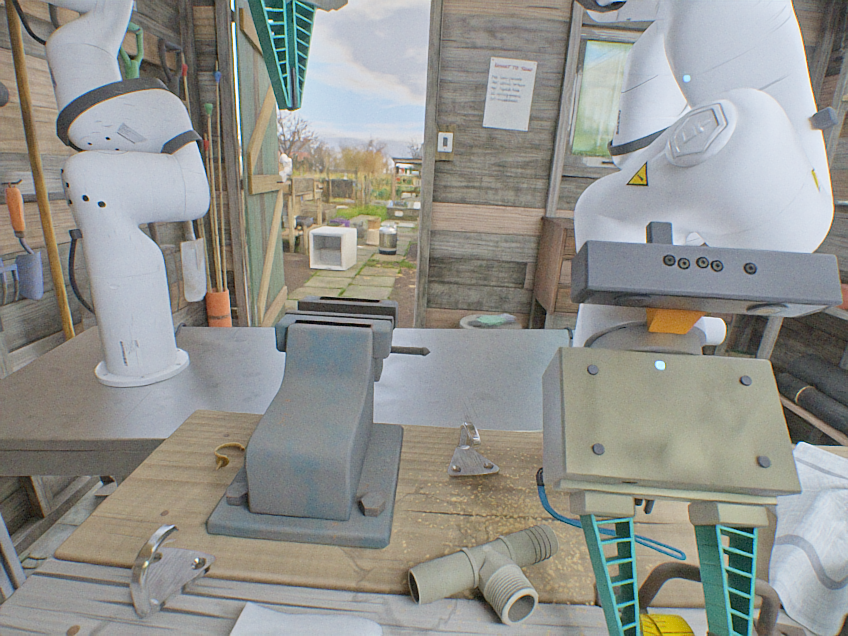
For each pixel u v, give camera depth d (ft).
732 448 0.703
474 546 0.945
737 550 0.678
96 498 4.513
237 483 0.994
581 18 5.714
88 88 1.673
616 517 0.755
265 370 2.097
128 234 1.725
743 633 0.637
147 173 1.724
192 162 1.869
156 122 1.837
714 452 0.703
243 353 2.275
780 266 0.634
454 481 1.151
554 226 5.971
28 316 3.910
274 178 8.743
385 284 14.424
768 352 5.571
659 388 0.761
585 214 1.012
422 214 6.661
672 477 0.690
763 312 0.675
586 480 0.742
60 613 0.728
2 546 1.682
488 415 1.809
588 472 0.704
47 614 0.723
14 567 1.739
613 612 0.662
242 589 0.810
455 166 6.569
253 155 6.963
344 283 14.262
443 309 7.305
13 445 1.455
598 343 0.877
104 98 1.690
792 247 0.849
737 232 0.829
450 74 6.155
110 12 1.796
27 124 3.384
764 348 5.574
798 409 4.967
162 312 1.927
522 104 6.229
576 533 0.993
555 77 6.113
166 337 1.969
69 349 2.186
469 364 2.302
